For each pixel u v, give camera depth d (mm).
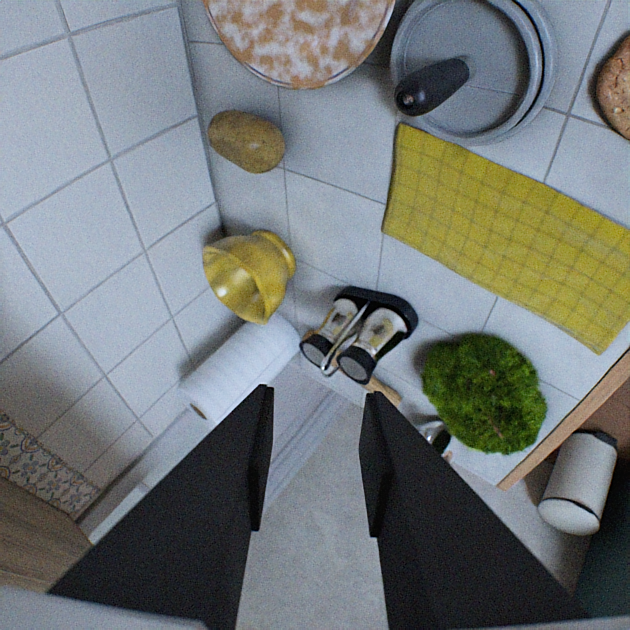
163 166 525
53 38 329
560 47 244
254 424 87
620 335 358
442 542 57
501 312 440
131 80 422
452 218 400
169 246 604
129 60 406
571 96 261
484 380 466
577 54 240
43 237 425
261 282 545
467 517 63
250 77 435
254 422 88
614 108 240
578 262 341
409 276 495
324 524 1668
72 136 398
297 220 555
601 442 1547
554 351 424
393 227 455
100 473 689
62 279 472
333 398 1938
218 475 70
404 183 407
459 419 520
